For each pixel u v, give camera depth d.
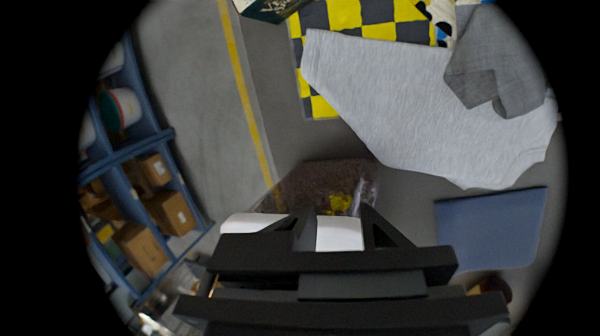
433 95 0.247
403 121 0.280
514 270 0.371
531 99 0.208
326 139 0.352
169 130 1.637
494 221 0.327
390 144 0.300
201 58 1.297
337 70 0.282
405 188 0.355
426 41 0.244
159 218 1.803
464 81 0.227
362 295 0.063
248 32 0.300
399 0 0.231
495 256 0.358
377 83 0.276
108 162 1.272
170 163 1.676
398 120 0.283
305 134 0.359
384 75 0.268
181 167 1.888
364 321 0.055
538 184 0.283
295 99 0.333
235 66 1.263
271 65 0.317
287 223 0.109
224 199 1.923
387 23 0.248
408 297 0.061
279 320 0.058
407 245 0.097
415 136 0.280
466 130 0.254
